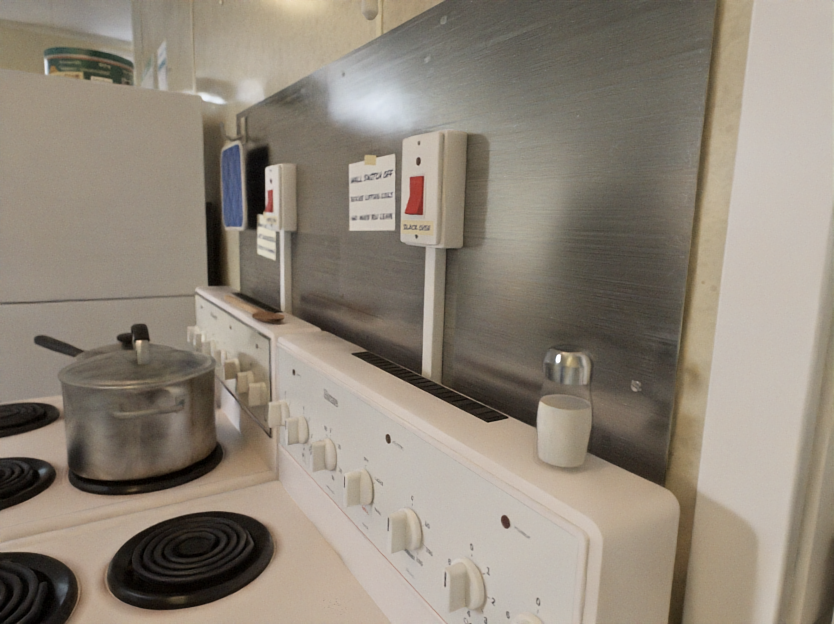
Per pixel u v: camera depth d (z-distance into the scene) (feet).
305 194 3.168
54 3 15.619
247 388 3.038
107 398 2.528
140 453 2.599
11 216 4.046
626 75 1.346
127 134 4.356
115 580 1.937
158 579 1.923
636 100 1.327
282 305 3.468
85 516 2.392
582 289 1.502
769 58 1.041
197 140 4.629
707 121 1.210
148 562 2.009
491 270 1.820
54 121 4.097
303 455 2.430
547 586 1.183
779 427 1.066
